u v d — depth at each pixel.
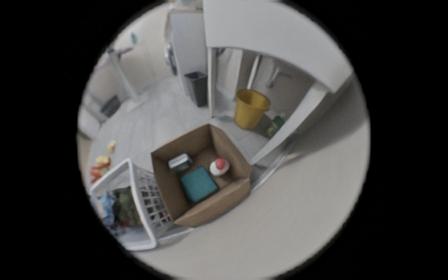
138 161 0.435
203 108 0.761
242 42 0.131
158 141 0.542
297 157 0.286
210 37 0.187
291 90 0.457
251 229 0.115
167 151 0.320
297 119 0.148
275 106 0.662
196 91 0.597
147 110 0.733
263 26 0.067
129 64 0.573
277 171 0.352
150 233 0.097
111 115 0.669
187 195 0.341
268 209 0.150
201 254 0.076
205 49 0.554
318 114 0.349
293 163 0.275
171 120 0.661
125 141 0.499
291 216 0.082
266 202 0.187
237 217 0.200
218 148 0.421
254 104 0.641
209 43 0.215
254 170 0.489
